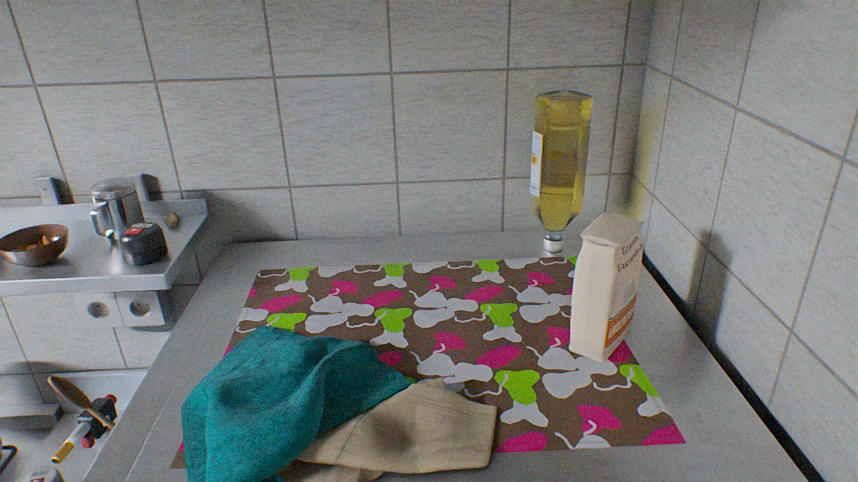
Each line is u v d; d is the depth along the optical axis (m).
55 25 0.947
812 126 0.602
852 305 0.557
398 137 1.055
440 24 0.972
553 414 0.683
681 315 0.859
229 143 1.047
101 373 1.245
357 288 0.948
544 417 0.679
